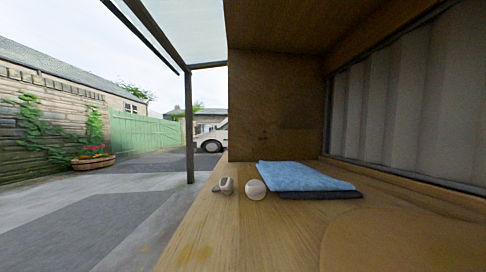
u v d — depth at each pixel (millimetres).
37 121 1405
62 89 1596
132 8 567
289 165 273
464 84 156
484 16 145
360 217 104
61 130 1577
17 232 631
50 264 478
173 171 1646
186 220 123
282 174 212
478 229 91
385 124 242
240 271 78
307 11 243
